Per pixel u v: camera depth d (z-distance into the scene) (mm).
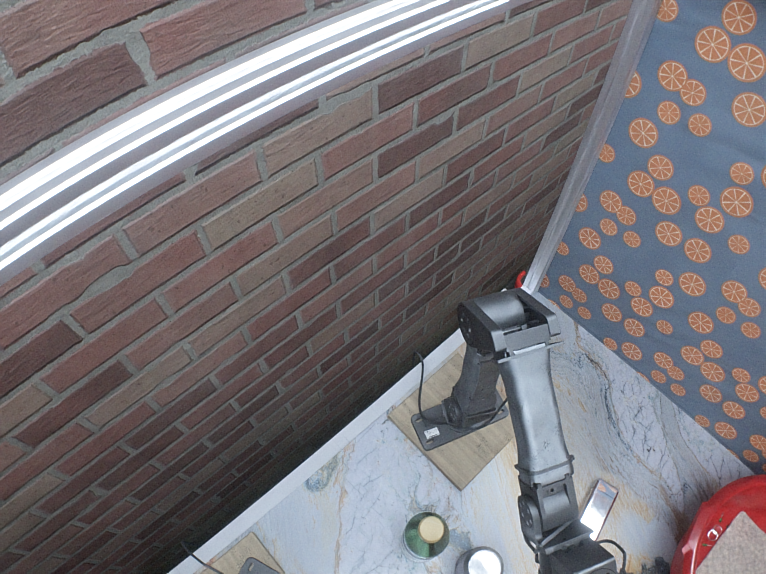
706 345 827
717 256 712
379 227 1062
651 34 592
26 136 432
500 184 1382
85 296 617
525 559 819
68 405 716
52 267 551
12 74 384
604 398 990
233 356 980
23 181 202
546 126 1346
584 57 1225
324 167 805
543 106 1246
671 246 774
